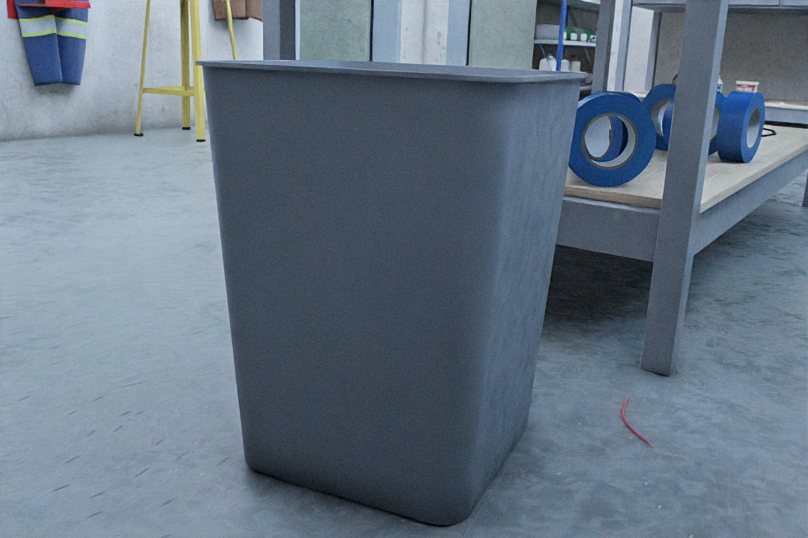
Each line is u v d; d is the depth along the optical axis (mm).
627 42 4177
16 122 3211
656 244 1063
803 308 1423
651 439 913
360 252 672
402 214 644
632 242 1092
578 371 1101
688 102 999
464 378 673
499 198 626
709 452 887
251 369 764
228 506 748
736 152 1474
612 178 1159
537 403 996
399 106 617
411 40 5482
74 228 1795
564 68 6978
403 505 735
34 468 797
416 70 916
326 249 686
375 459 733
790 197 2605
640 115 1131
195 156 2966
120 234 1757
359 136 640
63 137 3376
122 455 830
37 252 1586
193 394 981
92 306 1283
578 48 7993
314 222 683
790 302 1456
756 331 1292
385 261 664
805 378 1106
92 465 808
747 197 1408
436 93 601
